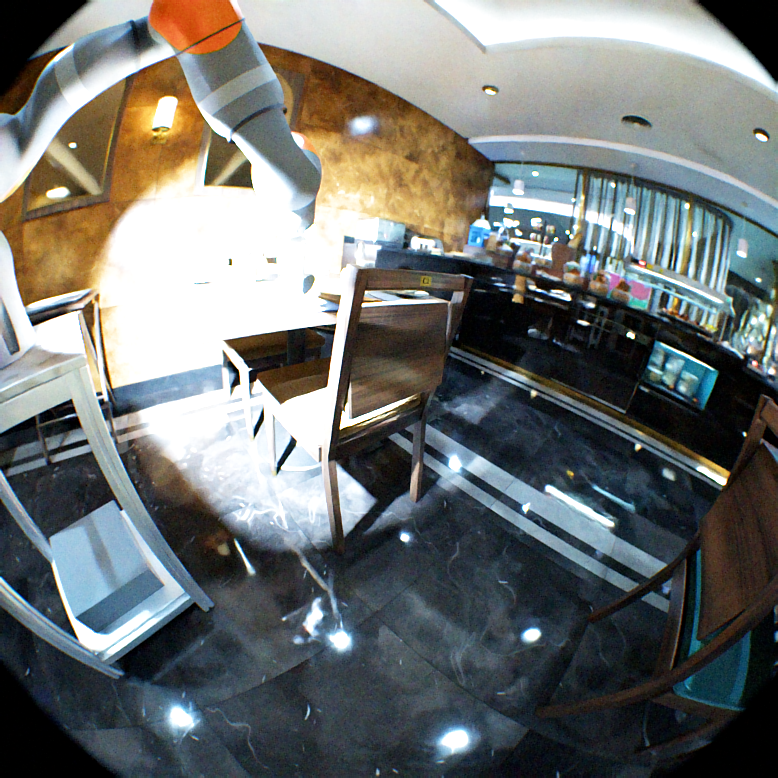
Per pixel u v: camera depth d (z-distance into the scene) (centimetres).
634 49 39.0
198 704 27.6
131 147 78.8
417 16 71.3
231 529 83.8
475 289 278.4
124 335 123.4
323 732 31.3
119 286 111.2
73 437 91.4
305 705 37.7
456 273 261.2
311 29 81.9
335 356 57.6
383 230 190.7
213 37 13.8
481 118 192.3
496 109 168.5
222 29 13.3
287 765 19.5
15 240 44.5
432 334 78.1
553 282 216.9
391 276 54.7
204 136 105.5
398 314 66.5
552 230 253.4
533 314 241.2
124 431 110.4
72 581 26.8
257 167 34.4
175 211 118.6
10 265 14.2
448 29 79.9
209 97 23.0
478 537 96.9
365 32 88.9
